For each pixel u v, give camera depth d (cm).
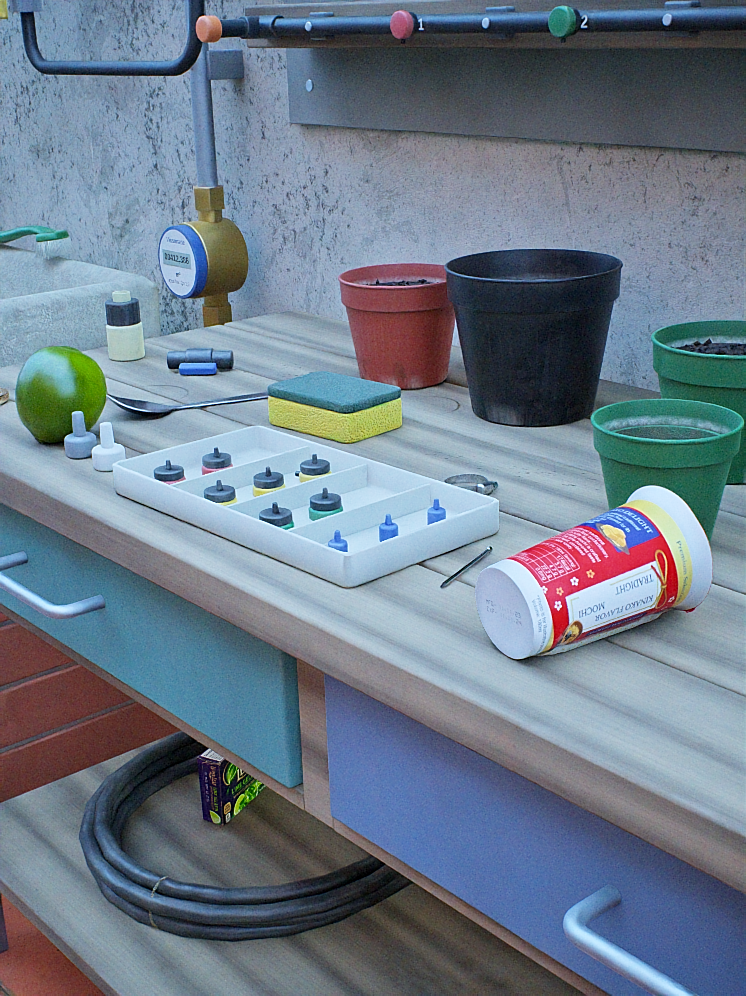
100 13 173.6
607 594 69.4
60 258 179.7
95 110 180.5
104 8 172.5
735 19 92.9
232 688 88.8
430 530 82.7
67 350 106.9
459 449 103.9
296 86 145.7
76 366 105.9
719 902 60.4
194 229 154.3
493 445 104.5
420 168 135.8
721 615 74.7
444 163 133.1
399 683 70.8
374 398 106.6
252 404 117.6
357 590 79.3
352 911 121.0
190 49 143.0
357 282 124.5
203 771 136.7
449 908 124.3
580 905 64.1
